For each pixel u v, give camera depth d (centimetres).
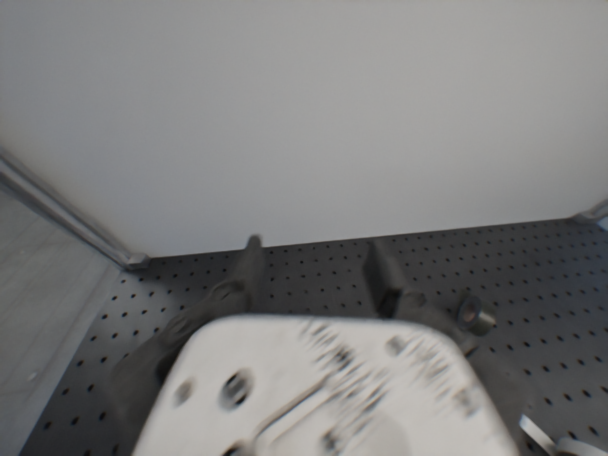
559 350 49.1
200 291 57.5
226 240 63.0
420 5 28.4
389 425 5.1
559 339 51.4
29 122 32.8
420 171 52.0
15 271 156.2
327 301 56.2
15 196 38.1
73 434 38.0
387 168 49.8
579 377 45.5
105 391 42.3
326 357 6.3
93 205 46.6
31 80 29.0
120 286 58.1
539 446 38.1
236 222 57.4
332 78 33.7
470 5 29.1
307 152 43.6
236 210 53.8
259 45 29.4
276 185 49.2
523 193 64.9
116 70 29.4
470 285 60.3
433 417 5.3
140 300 55.4
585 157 56.1
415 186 55.9
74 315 135.1
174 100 33.1
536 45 34.0
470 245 70.6
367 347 6.6
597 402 42.6
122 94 31.6
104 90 30.9
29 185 38.0
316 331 7.0
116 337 49.2
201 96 33.2
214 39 28.3
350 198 56.1
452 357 6.5
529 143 49.8
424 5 28.5
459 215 69.6
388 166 49.4
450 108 40.4
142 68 29.6
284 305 55.2
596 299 58.0
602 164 59.3
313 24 28.5
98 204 46.6
